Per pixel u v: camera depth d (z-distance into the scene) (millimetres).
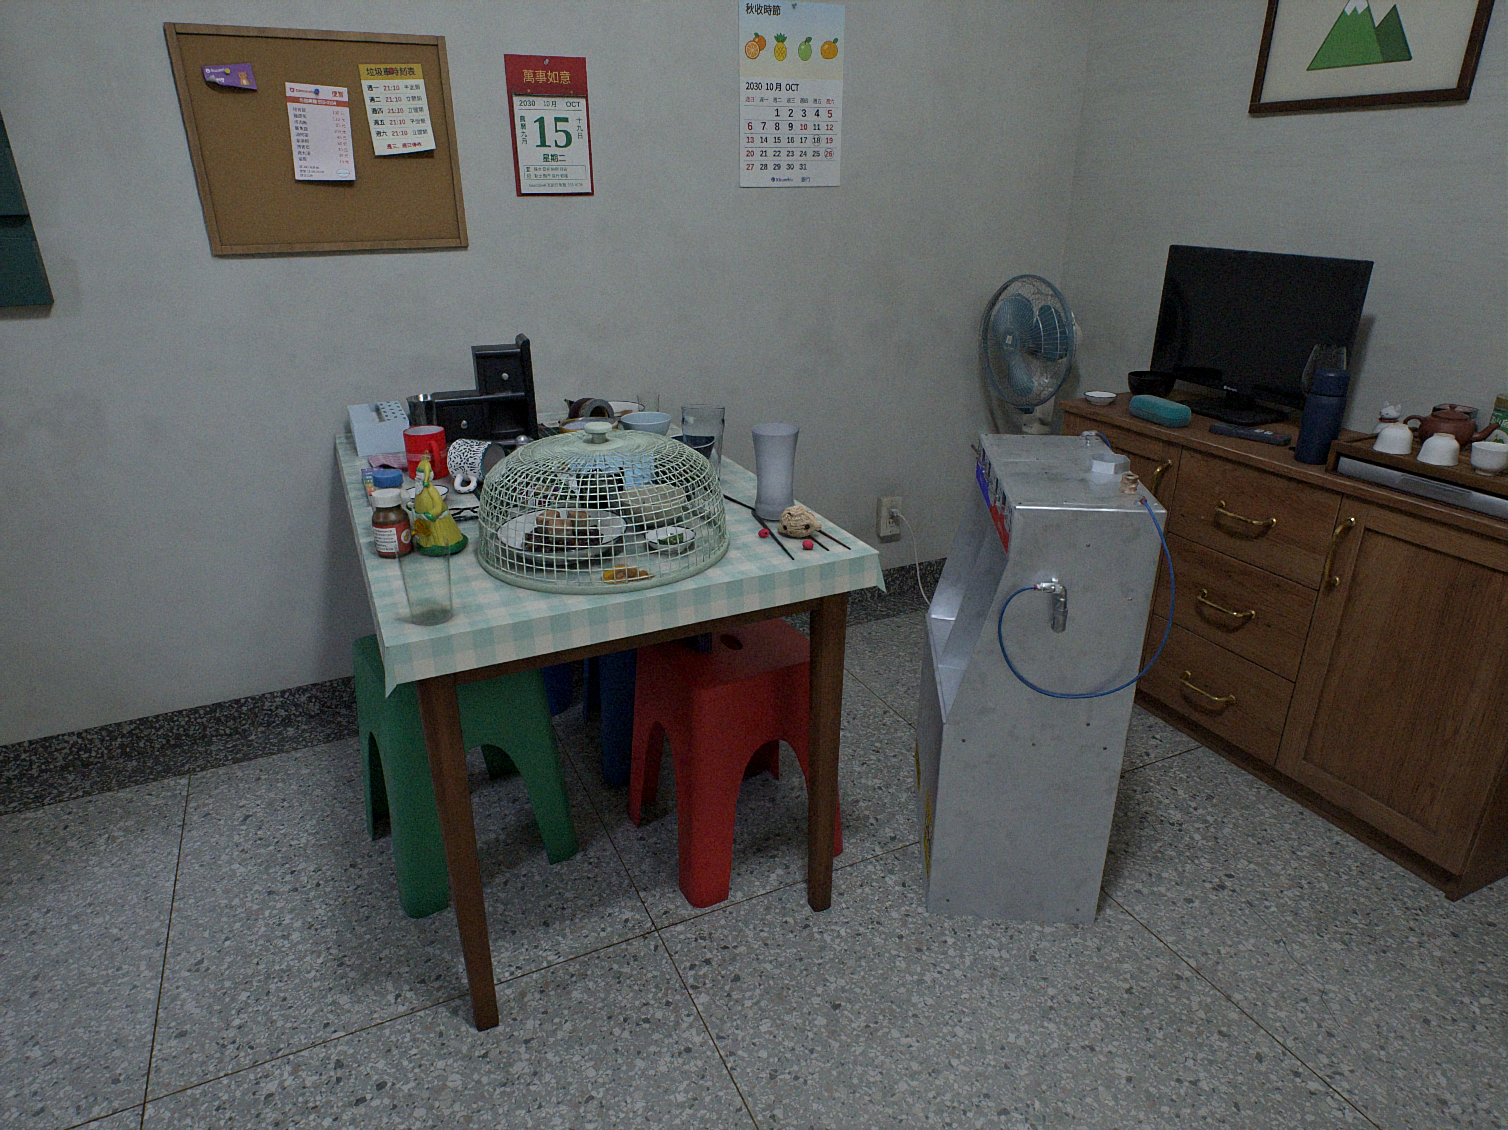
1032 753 1645
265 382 2146
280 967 1691
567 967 1687
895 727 2411
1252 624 2103
